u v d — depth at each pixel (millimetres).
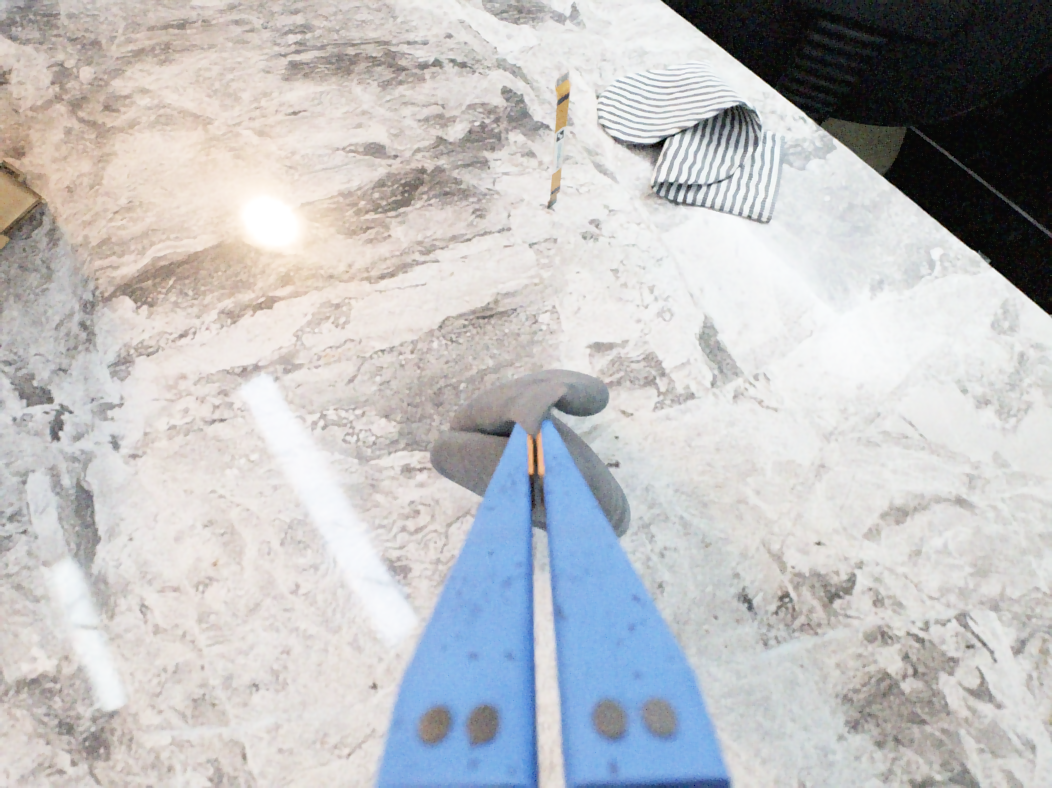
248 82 328
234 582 227
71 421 254
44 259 287
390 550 230
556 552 77
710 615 217
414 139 308
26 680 215
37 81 335
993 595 217
